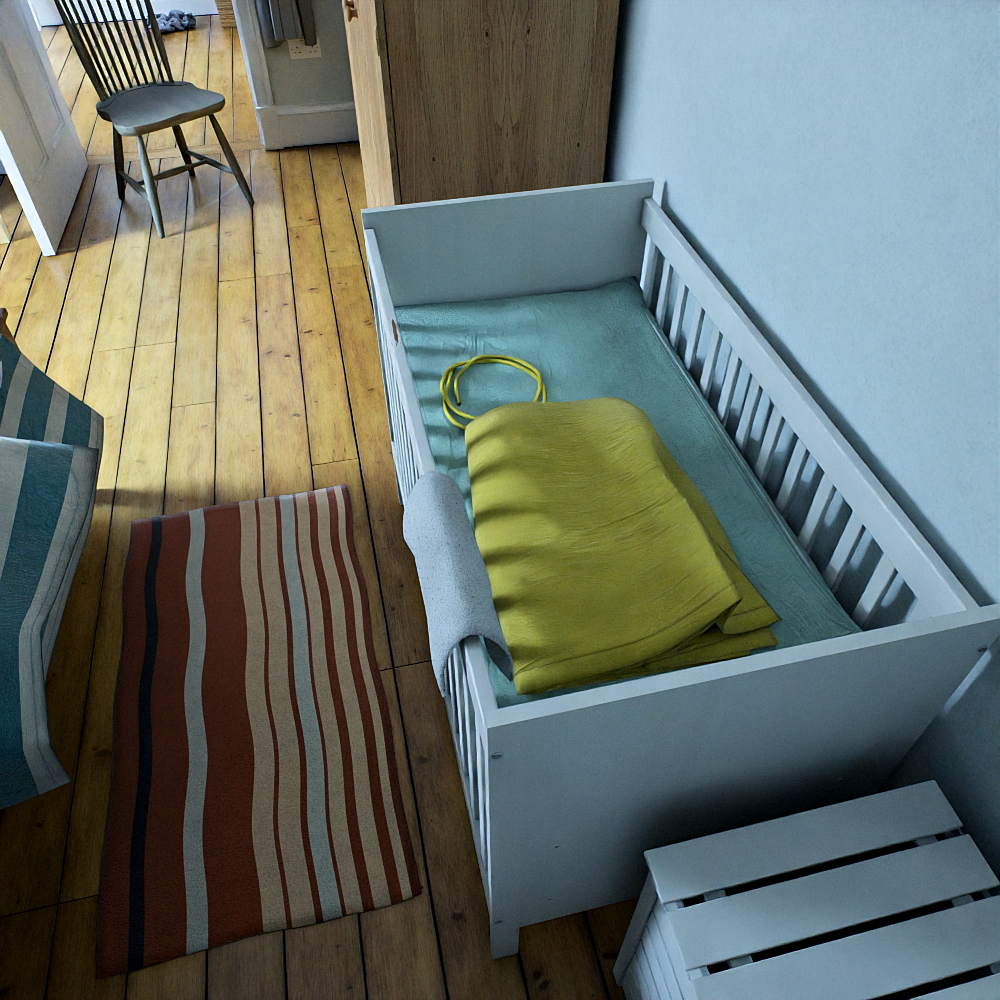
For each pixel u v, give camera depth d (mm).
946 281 1040
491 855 1146
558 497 1360
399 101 1878
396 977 1507
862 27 1115
